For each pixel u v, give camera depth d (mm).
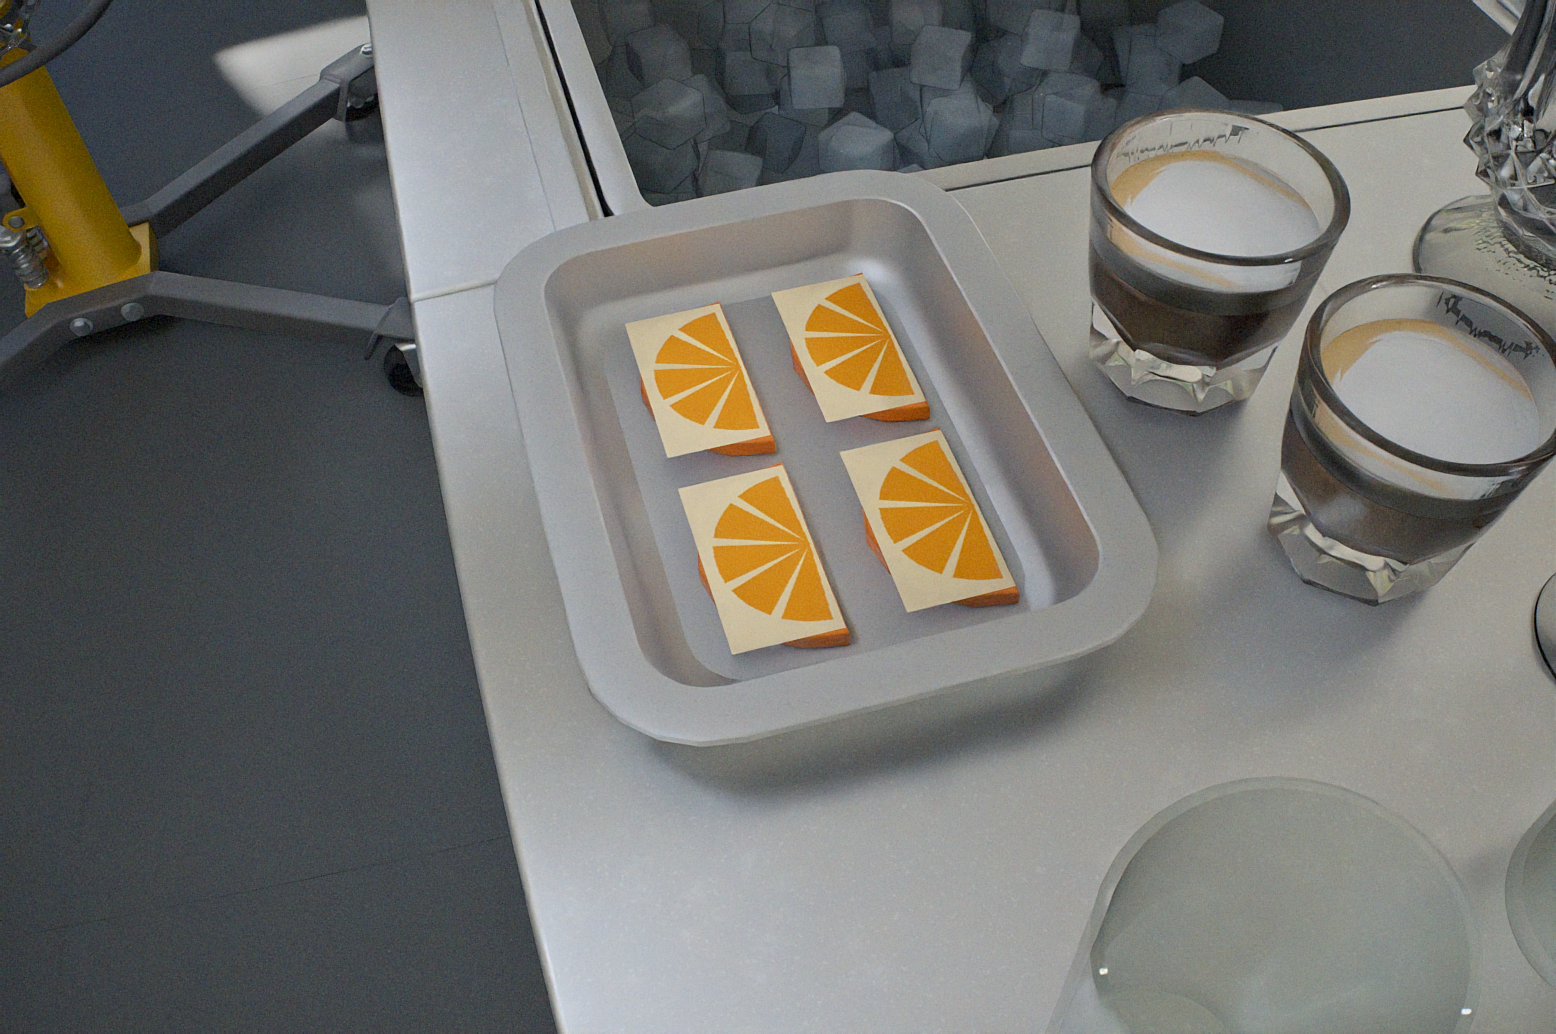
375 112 1998
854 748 346
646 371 411
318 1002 1194
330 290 1762
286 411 1636
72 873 1276
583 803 340
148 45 2176
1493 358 333
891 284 437
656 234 421
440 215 477
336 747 1357
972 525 372
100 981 1206
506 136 502
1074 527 356
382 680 1403
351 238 1823
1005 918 316
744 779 342
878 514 376
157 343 1723
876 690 322
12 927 1240
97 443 1622
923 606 357
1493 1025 290
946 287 410
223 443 1611
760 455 399
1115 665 356
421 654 1420
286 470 1580
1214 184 375
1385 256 446
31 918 1246
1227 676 352
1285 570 371
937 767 341
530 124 487
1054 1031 299
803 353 413
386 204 1862
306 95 1877
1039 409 372
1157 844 325
